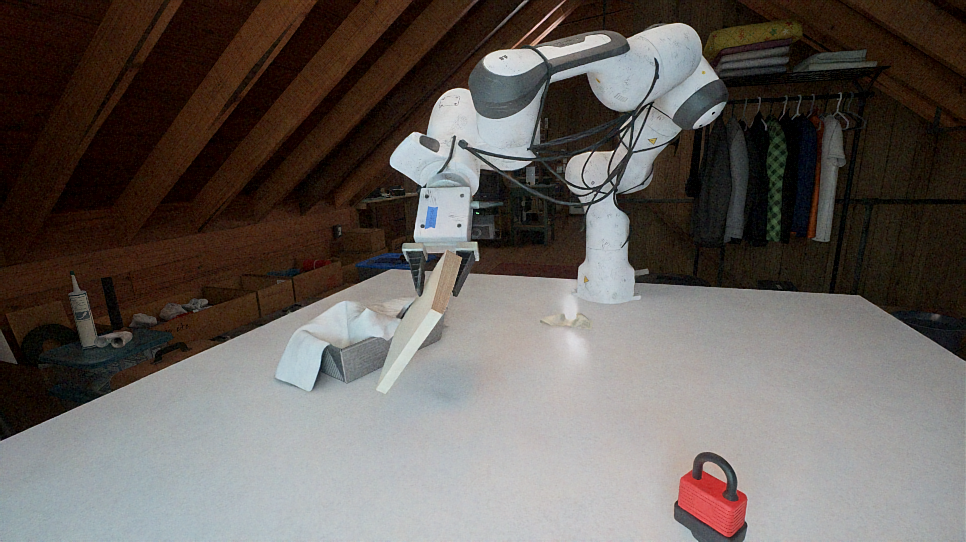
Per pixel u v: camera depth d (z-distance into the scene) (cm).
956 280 342.8
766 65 245.8
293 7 171.4
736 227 258.1
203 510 48.7
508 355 86.4
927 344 85.8
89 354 182.7
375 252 395.3
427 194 61.7
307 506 48.9
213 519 47.4
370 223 572.2
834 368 77.3
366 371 79.4
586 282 119.2
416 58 256.0
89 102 154.1
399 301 97.5
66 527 46.6
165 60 172.6
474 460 56.0
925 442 56.7
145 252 250.5
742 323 99.6
